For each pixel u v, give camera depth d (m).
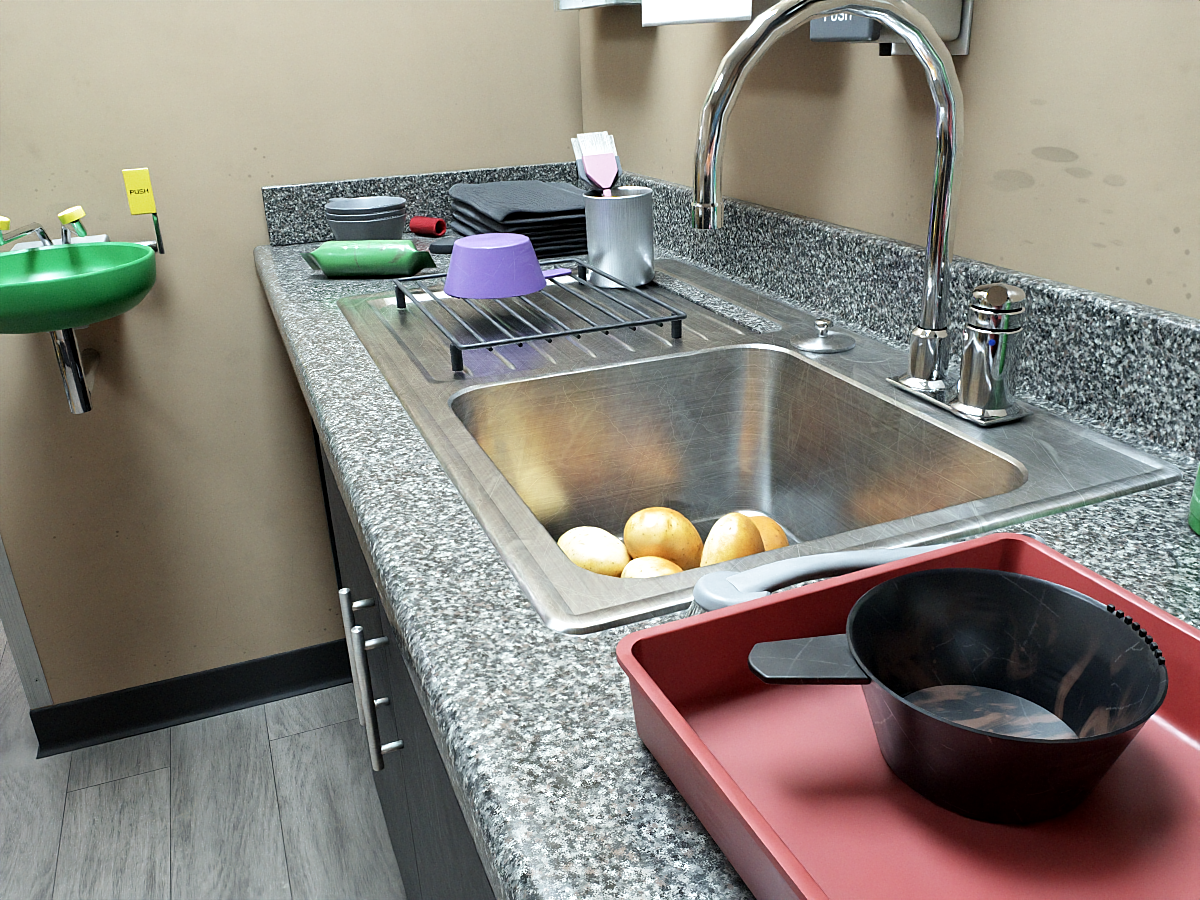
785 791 0.420
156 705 1.892
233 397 1.744
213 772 1.783
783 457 1.045
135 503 1.743
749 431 1.064
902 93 0.989
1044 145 0.834
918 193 0.995
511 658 0.523
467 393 0.931
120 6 1.468
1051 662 0.456
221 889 1.529
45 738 1.829
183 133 1.564
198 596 1.850
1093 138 0.786
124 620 1.811
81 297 1.267
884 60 1.006
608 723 0.470
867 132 1.052
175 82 1.533
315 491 1.865
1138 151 0.750
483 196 1.583
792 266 1.200
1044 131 0.831
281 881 1.542
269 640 1.939
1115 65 0.755
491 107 1.736
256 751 1.835
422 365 1.021
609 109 1.684
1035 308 0.850
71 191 1.531
